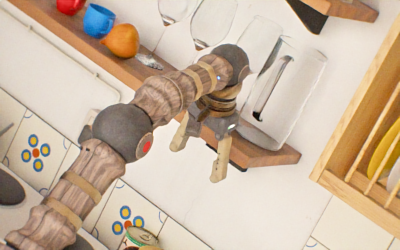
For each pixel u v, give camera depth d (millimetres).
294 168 2310
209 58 1909
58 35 2336
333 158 2009
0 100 2698
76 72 2592
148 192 2494
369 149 2126
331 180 1996
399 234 1932
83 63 2581
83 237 2350
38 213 1660
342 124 1980
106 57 2276
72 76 2598
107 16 2342
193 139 2433
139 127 1712
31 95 2660
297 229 2308
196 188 2430
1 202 2298
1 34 2705
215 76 1886
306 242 2290
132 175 2515
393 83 2035
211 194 2411
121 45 2272
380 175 2045
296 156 2278
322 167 2001
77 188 1678
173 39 2456
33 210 1669
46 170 2628
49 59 2631
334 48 2262
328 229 2262
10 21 2690
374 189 2073
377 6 2214
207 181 2416
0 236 2183
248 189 2365
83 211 1682
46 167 2628
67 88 2605
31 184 2651
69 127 2603
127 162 1733
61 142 2604
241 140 2185
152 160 2487
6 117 2689
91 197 1685
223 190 2396
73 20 2414
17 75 2681
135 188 2511
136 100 1763
